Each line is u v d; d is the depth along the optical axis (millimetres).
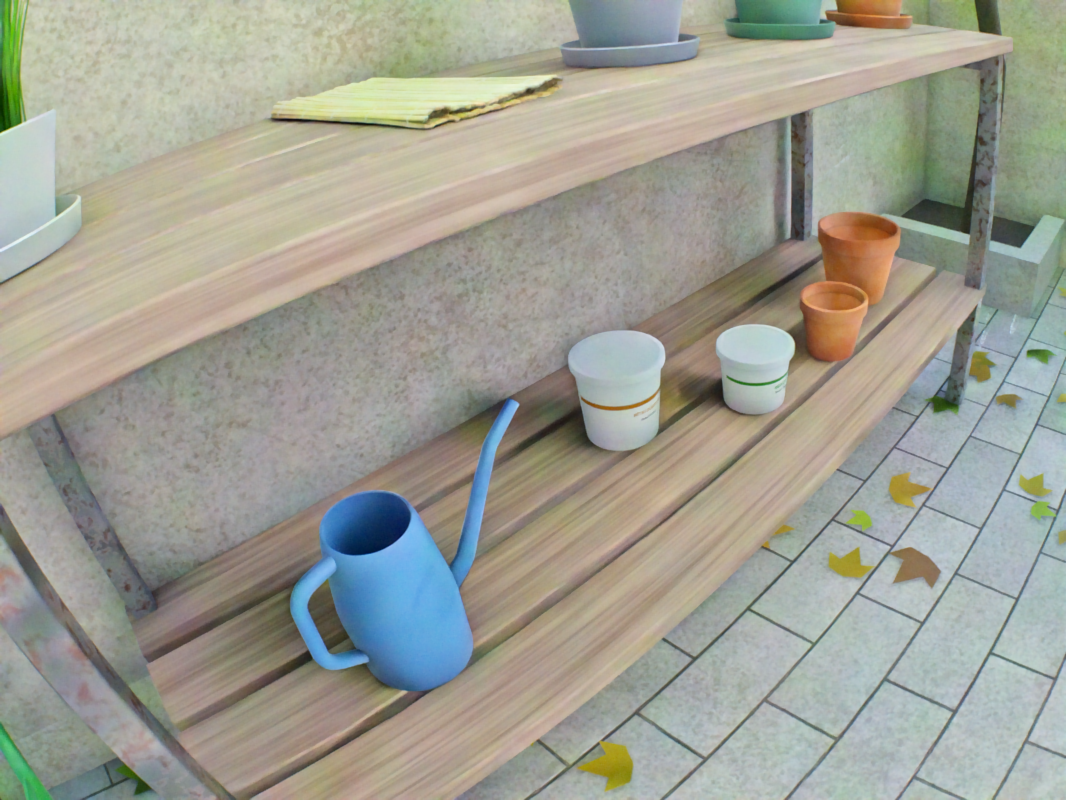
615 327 1023
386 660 469
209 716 458
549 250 894
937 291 1040
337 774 413
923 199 1821
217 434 627
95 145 470
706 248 1132
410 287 760
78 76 438
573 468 747
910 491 958
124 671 568
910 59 613
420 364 796
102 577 543
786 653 742
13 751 358
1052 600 723
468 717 471
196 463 614
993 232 1584
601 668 512
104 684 219
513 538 655
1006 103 1545
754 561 884
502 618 565
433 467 760
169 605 556
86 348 198
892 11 901
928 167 1783
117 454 545
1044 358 1219
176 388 584
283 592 588
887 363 874
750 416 804
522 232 855
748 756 621
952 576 802
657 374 748
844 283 910
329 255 266
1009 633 696
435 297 788
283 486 697
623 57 572
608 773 614
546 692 493
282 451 688
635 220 994
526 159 326
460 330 826
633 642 534
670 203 1039
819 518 941
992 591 763
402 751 438
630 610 566
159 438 578
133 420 554
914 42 738
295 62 592
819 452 733
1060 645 656
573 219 909
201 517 627
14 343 193
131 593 526
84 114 454
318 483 730
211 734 428
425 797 401
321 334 693
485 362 866
